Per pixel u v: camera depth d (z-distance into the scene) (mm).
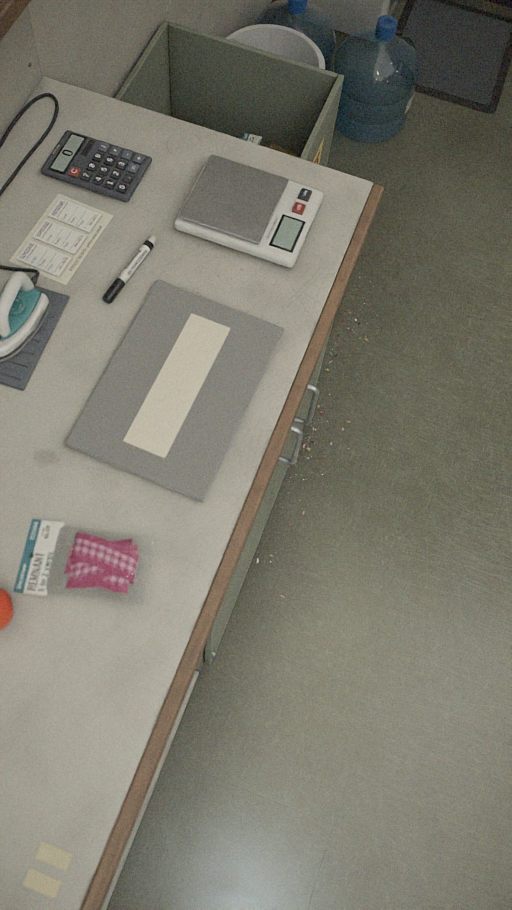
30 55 1310
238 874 1706
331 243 1269
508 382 2237
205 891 1689
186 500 1082
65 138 1307
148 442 1099
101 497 1076
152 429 1107
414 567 2005
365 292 2329
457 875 1730
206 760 1795
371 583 1982
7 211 1256
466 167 2548
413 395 2202
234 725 1828
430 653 1921
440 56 2738
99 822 918
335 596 1963
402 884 1717
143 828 1731
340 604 1956
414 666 1907
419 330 2288
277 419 1139
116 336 1177
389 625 1943
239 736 1819
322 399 2179
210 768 1788
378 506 2065
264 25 2204
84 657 991
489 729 1858
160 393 1130
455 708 1873
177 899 1680
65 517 1062
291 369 1173
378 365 2233
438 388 2215
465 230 2444
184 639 1008
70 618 1009
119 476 1090
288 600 1952
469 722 1862
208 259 1242
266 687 1867
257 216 1240
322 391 2189
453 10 2839
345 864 1726
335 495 2070
